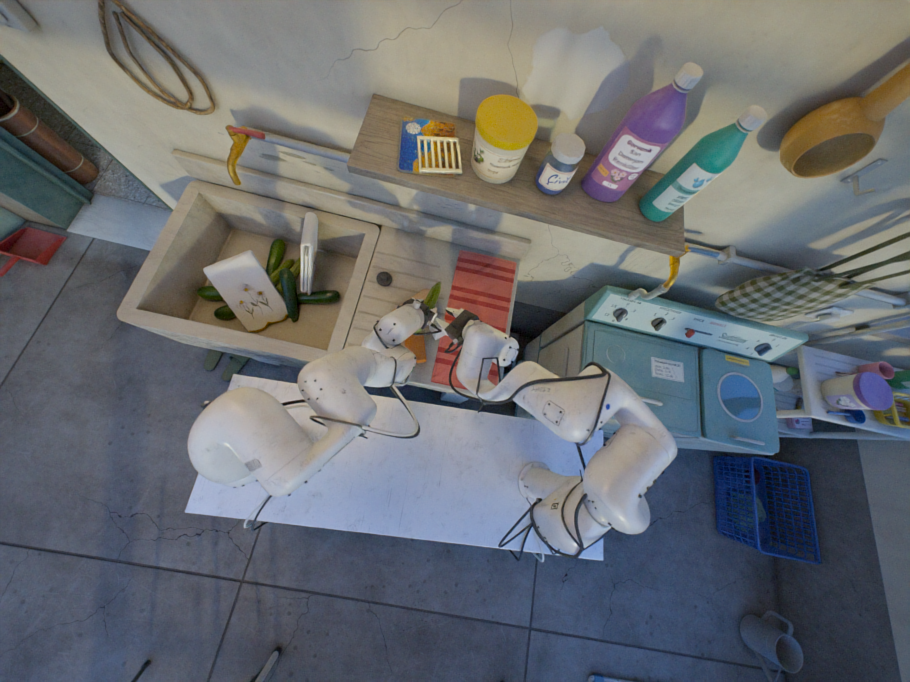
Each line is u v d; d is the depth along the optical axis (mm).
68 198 1785
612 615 1639
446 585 1579
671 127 532
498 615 1573
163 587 1436
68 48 753
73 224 1823
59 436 1541
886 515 1447
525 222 1011
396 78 668
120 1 635
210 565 1480
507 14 535
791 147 584
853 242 840
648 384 1150
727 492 1891
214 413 428
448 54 608
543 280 1325
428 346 1037
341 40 621
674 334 1191
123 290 1764
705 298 1220
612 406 498
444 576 1588
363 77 680
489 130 576
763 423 1161
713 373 1191
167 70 755
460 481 976
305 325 1213
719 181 748
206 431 428
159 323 949
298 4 580
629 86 600
